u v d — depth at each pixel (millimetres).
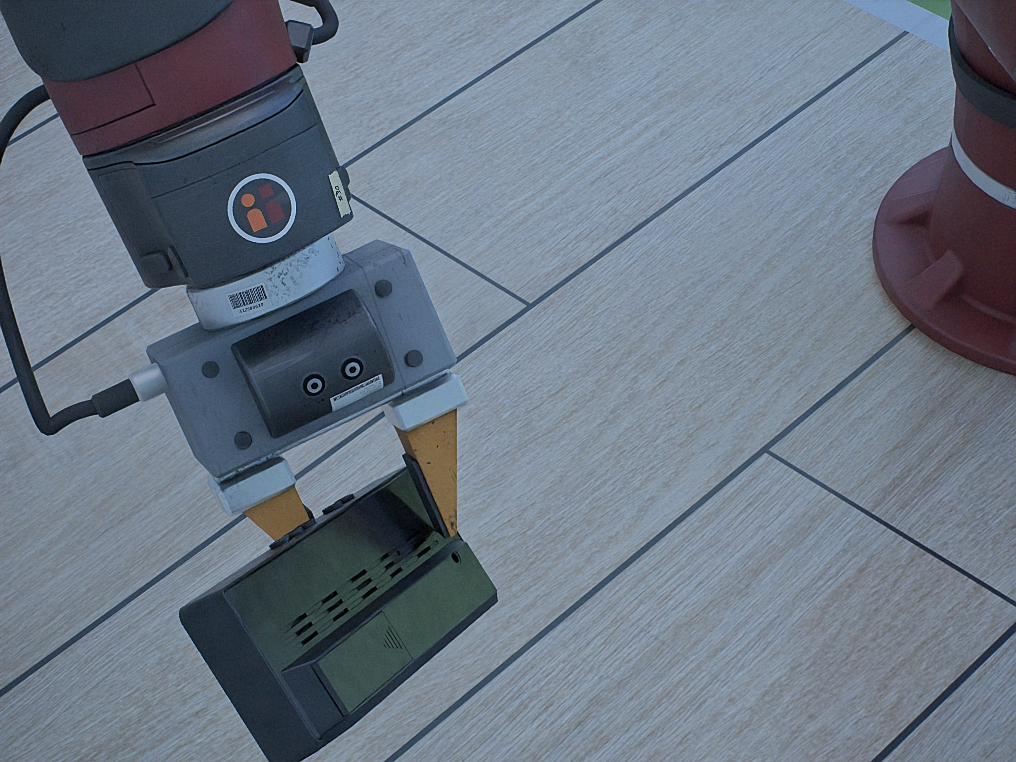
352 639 834
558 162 1499
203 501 1304
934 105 1530
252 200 820
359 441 1333
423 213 1468
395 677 844
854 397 1348
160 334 1397
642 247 1441
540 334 1390
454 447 910
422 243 1448
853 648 1222
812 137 1510
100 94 838
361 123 1531
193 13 827
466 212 1467
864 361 1368
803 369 1365
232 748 1186
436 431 907
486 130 1523
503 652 1225
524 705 1201
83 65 831
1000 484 1299
